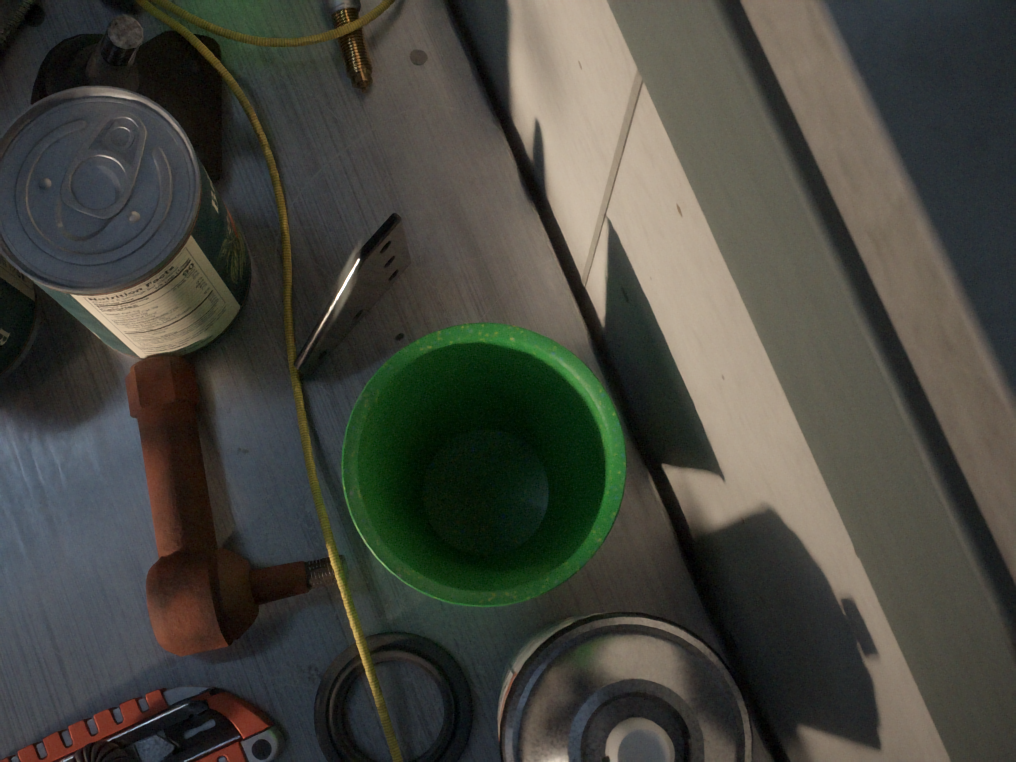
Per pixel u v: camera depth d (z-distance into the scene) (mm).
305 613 512
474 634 511
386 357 529
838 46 204
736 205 269
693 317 379
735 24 235
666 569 516
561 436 475
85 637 509
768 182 244
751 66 234
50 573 513
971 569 221
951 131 201
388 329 531
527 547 495
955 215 198
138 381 504
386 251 491
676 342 413
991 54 203
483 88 552
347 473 417
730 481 416
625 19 294
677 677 347
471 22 555
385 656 502
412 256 537
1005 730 236
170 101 531
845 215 226
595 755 341
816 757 455
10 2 554
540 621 512
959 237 198
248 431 524
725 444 402
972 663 239
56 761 494
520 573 440
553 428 478
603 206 437
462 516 512
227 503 519
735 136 252
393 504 460
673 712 341
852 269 228
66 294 434
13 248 433
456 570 453
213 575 482
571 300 535
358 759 496
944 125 201
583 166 446
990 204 199
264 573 492
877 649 328
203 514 497
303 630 511
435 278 535
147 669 508
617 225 430
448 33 554
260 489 520
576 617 427
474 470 515
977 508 221
